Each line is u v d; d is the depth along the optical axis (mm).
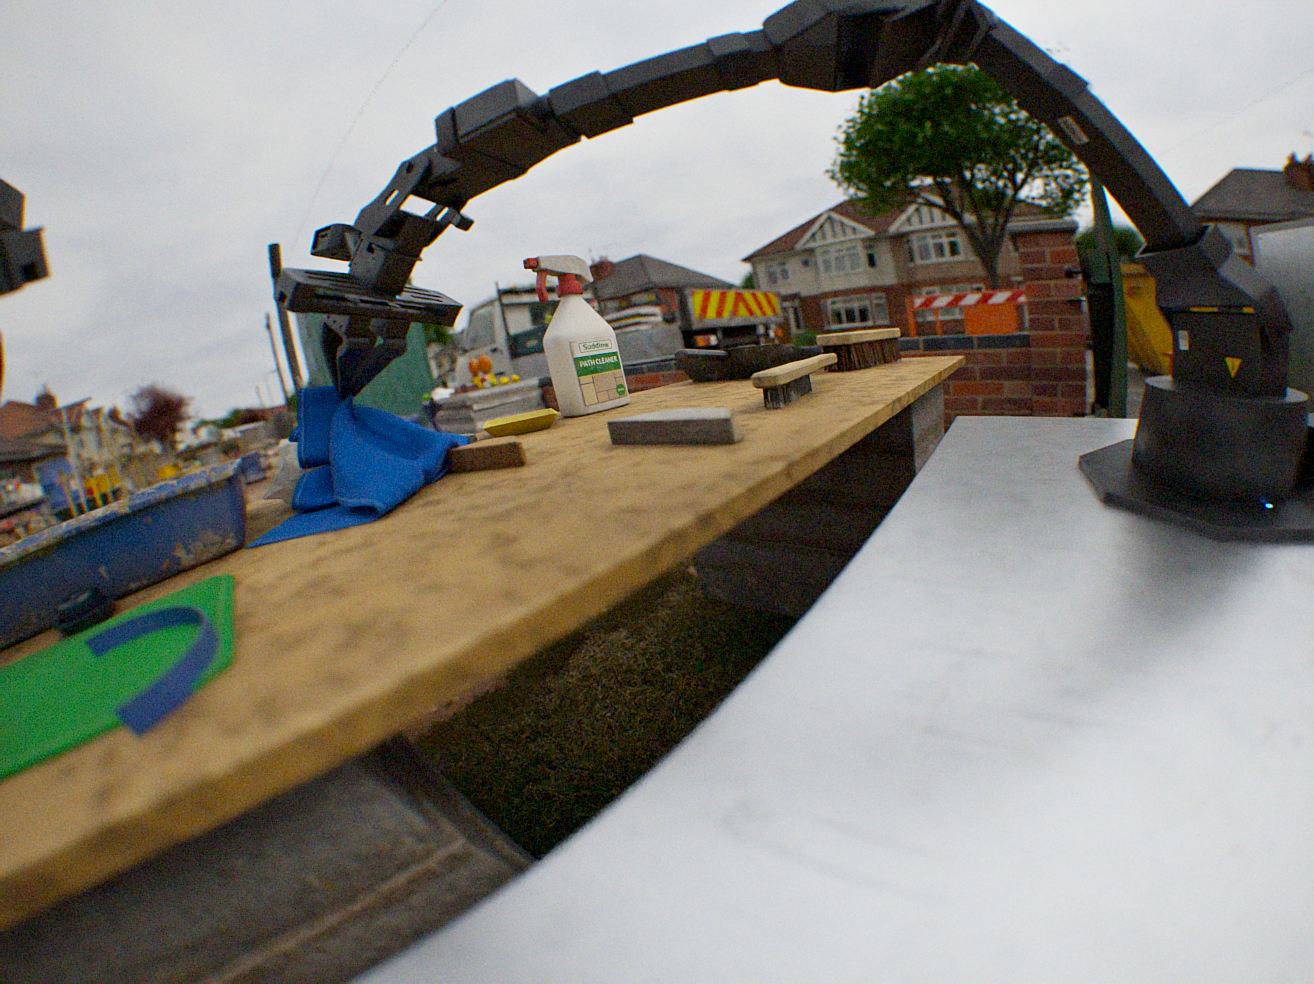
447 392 3374
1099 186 491
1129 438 341
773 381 399
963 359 763
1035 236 1297
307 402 303
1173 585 142
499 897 68
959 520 255
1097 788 73
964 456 371
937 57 182
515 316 6629
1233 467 168
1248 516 155
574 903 69
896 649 157
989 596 176
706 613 893
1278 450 147
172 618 111
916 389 460
